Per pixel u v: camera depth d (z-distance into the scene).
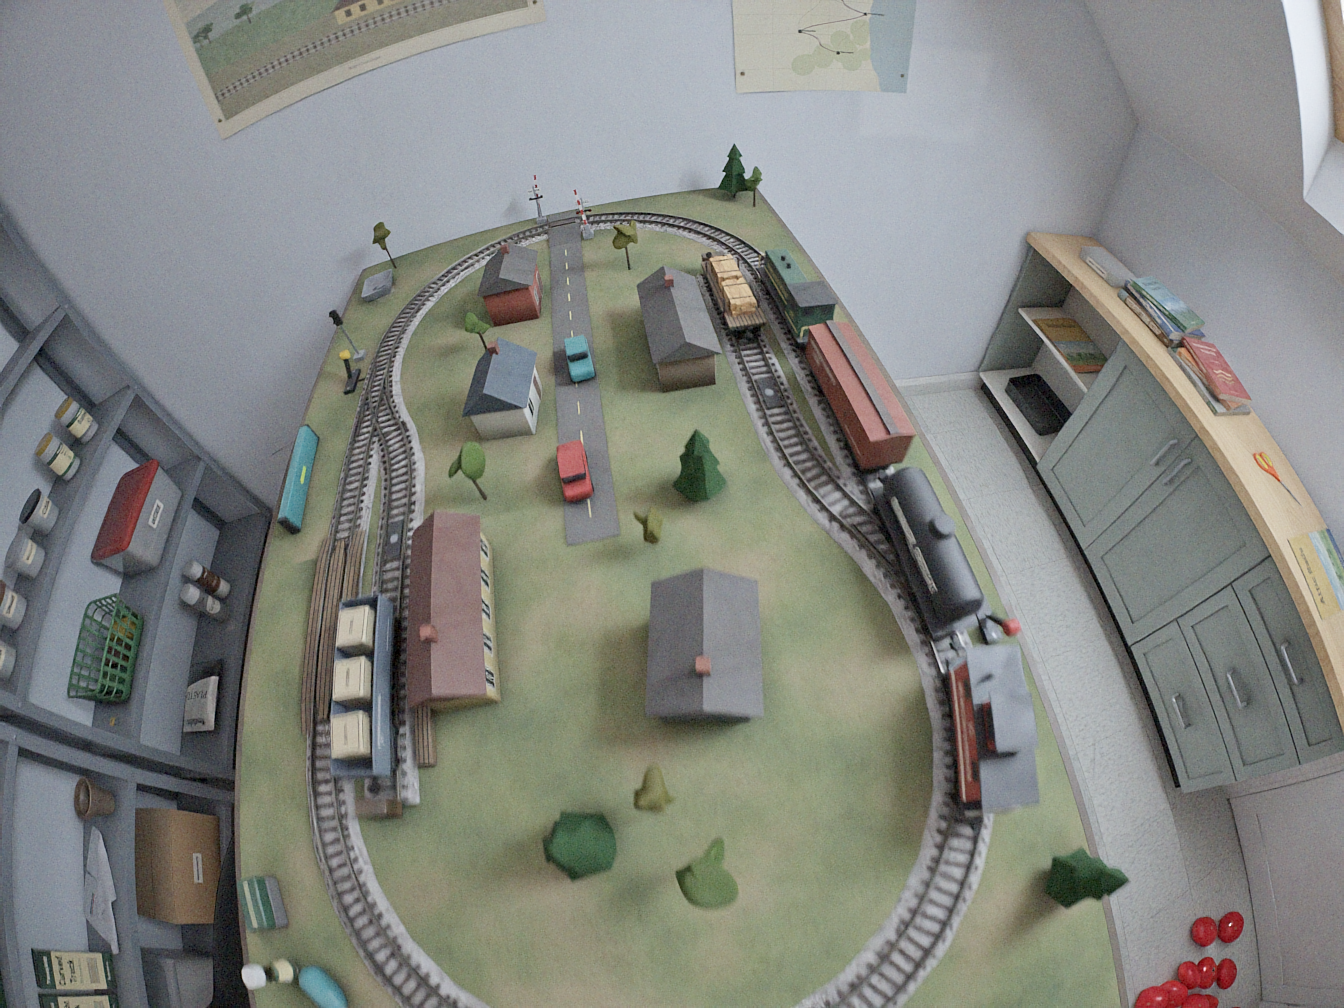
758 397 0.711
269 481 1.602
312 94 0.675
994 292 1.512
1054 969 0.346
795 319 0.711
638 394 0.747
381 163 0.870
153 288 0.861
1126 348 1.072
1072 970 0.341
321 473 0.725
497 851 0.458
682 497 0.652
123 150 0.541
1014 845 0.421
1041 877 0.400
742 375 0.742
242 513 1.697
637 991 0.385
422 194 0.967
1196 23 0.375
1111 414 1.201
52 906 0.510
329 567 0.625
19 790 0.559
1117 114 0.893
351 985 0.375
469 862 0.452
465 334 0.862
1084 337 1.453
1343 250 0.433
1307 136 0.339
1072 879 0.355
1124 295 1.077
